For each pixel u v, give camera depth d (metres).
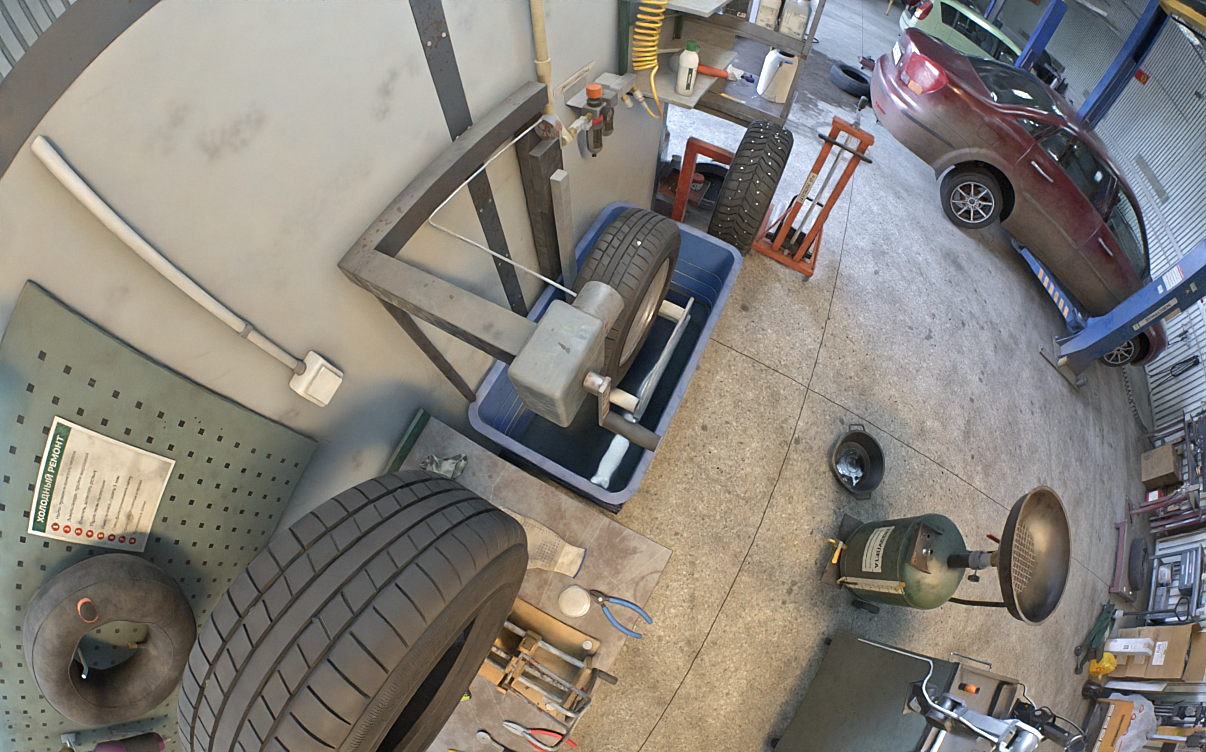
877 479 1.711
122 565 0.220
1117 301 1.486
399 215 0.542
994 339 2.073
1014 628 1.383
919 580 1.022
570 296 0.976
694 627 1.571
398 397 0.850
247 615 0.207
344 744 0.185
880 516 1.707
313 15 0.255
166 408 0.311
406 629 0.255
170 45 0.131
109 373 0.218
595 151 0.972
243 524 0.494
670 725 1.409
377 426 0.816
